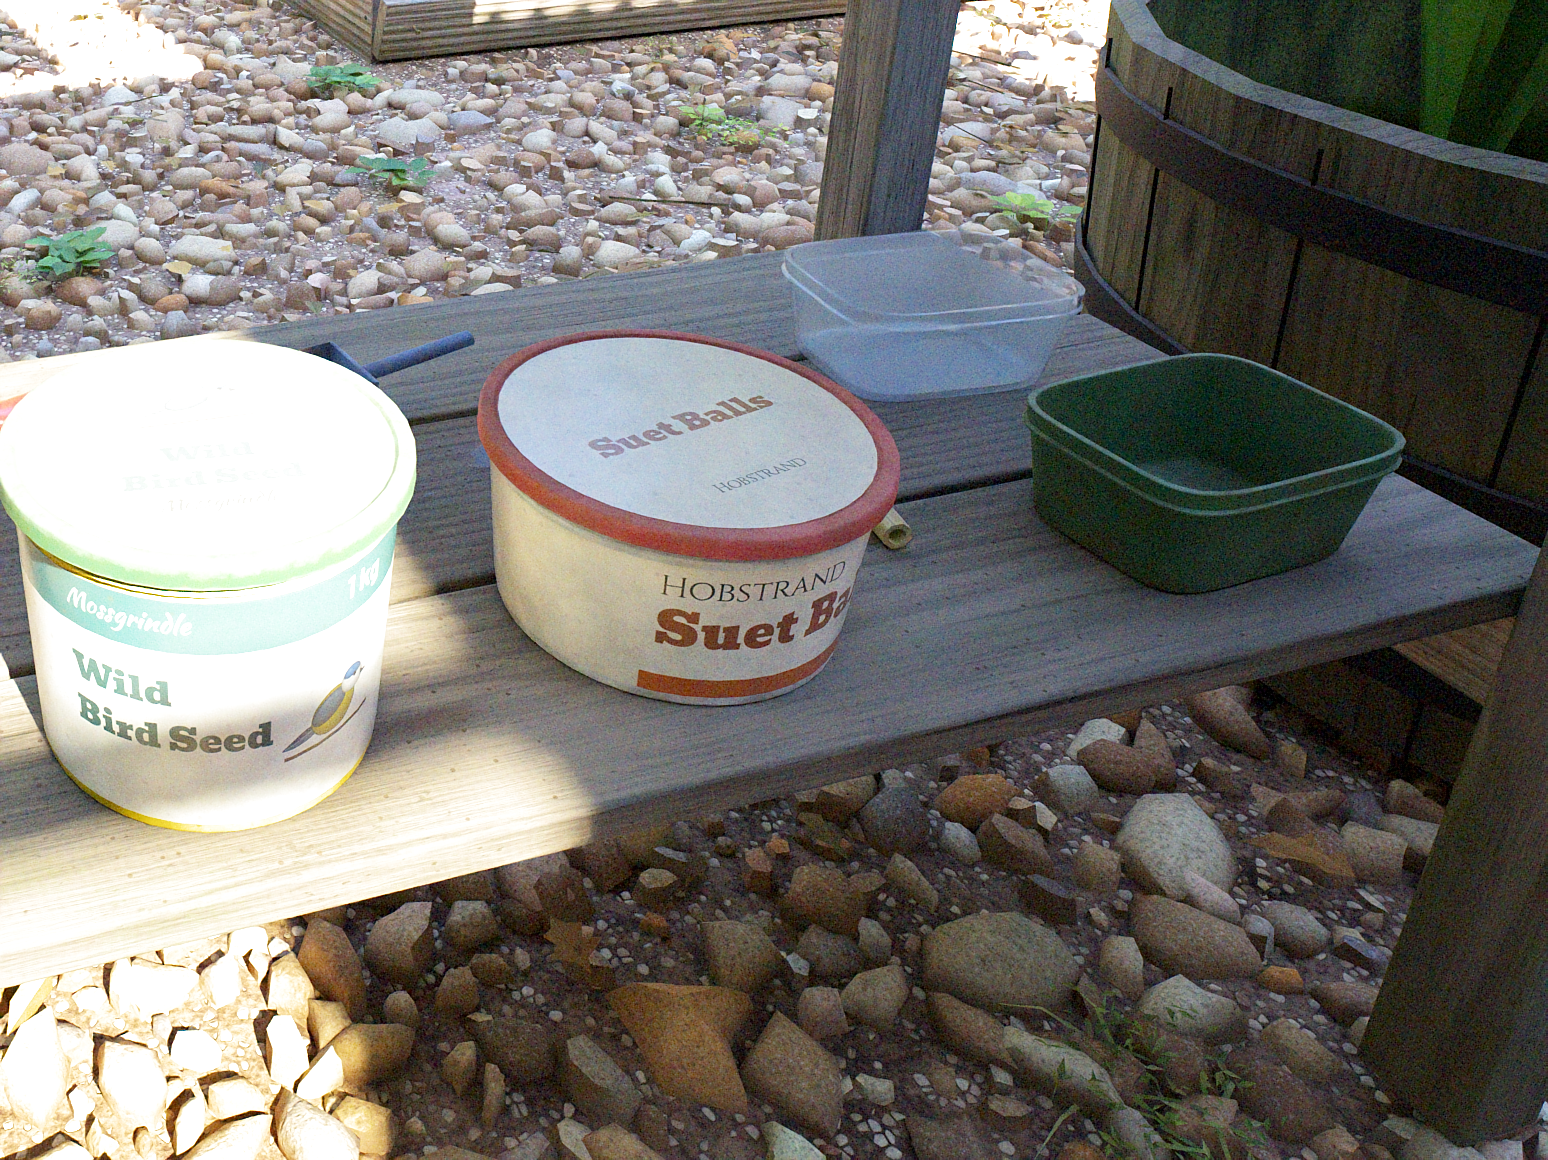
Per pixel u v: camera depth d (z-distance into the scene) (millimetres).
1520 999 620
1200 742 915
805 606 536
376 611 501
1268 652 577
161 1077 706
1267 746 895
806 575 528
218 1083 704
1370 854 811
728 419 587
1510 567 618
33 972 465
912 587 615
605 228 1686
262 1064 728
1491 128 1037
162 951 776
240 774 488
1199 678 571
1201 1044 702
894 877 819
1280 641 579
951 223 1666
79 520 474
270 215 1746
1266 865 825
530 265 1597
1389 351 808
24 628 604
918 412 747
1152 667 566
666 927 789
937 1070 710
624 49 2327
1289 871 821
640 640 545
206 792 491
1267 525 594
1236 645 577
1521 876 613
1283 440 660
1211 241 903
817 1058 704
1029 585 615
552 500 543
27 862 491
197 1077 722
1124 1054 702
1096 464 612
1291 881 814
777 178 1789
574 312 861
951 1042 722
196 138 1964
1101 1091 673
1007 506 668
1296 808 835
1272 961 768
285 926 803
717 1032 718
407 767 527
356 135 2003
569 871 810
